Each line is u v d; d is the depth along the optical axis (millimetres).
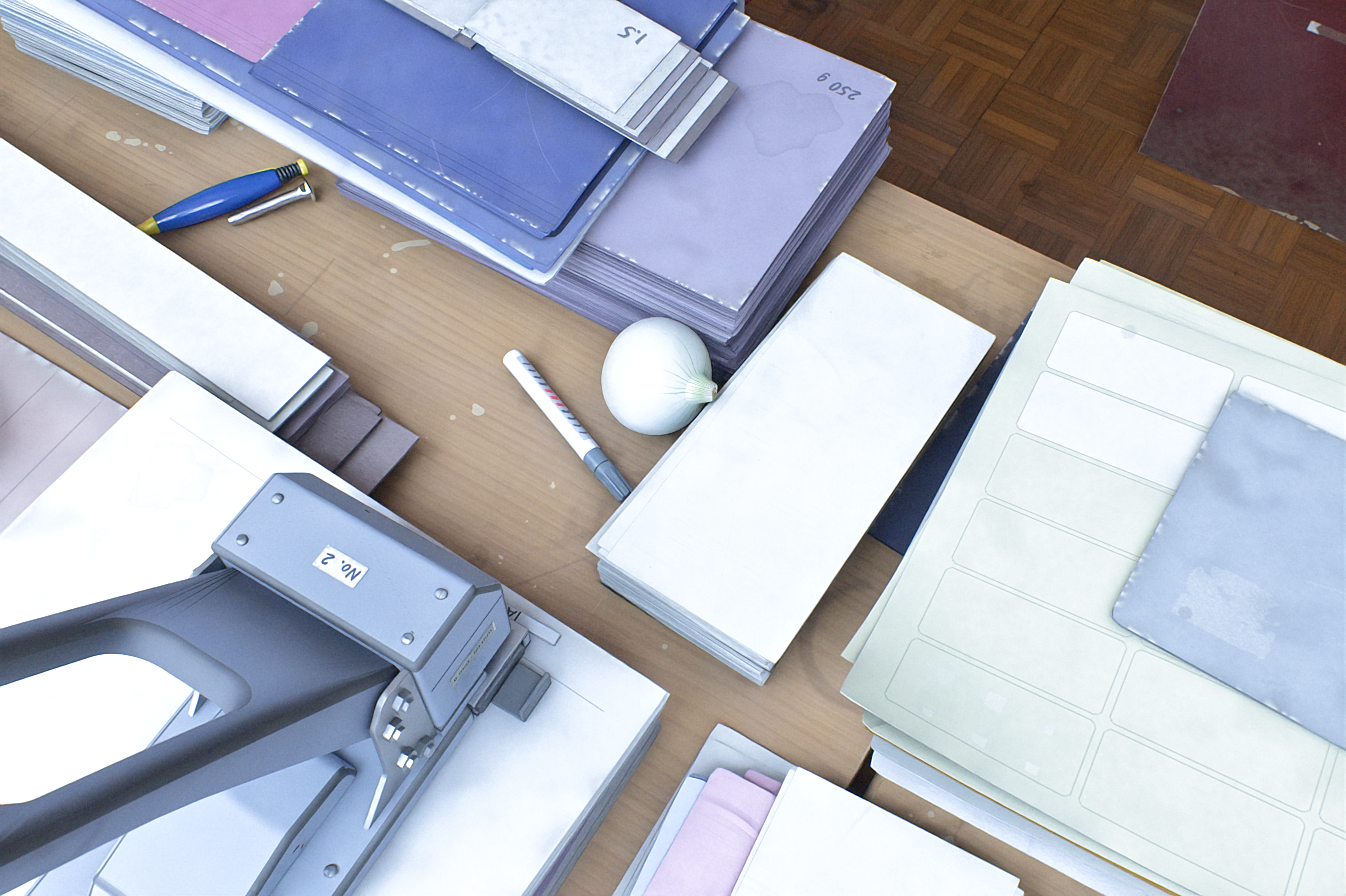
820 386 902
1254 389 859
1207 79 1886
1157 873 705
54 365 965
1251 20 1782
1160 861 708
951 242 1038
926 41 2173
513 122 949
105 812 471
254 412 877
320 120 932
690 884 763
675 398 892
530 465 932
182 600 627
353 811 708
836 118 995
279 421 877
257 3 967
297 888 688
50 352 976
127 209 1045
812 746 833
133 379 947
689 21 1015
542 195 924
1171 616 776
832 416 890
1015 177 2027
